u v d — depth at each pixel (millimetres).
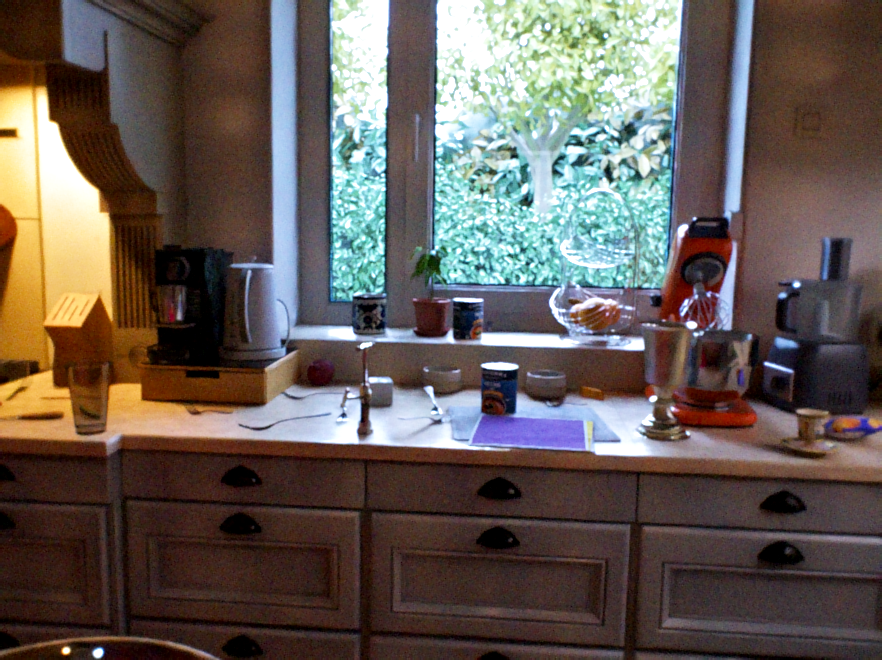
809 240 2175
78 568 1748
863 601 1654
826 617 1665
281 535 1732
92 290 2381
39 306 2381
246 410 1948
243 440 1702
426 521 1698
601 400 2129
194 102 2278
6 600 1763
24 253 2364
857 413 2022
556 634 1705
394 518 1705
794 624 1670
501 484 1670
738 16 2302
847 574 1634
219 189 2305
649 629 1685
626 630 1720
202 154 2296
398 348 2289
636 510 1677
